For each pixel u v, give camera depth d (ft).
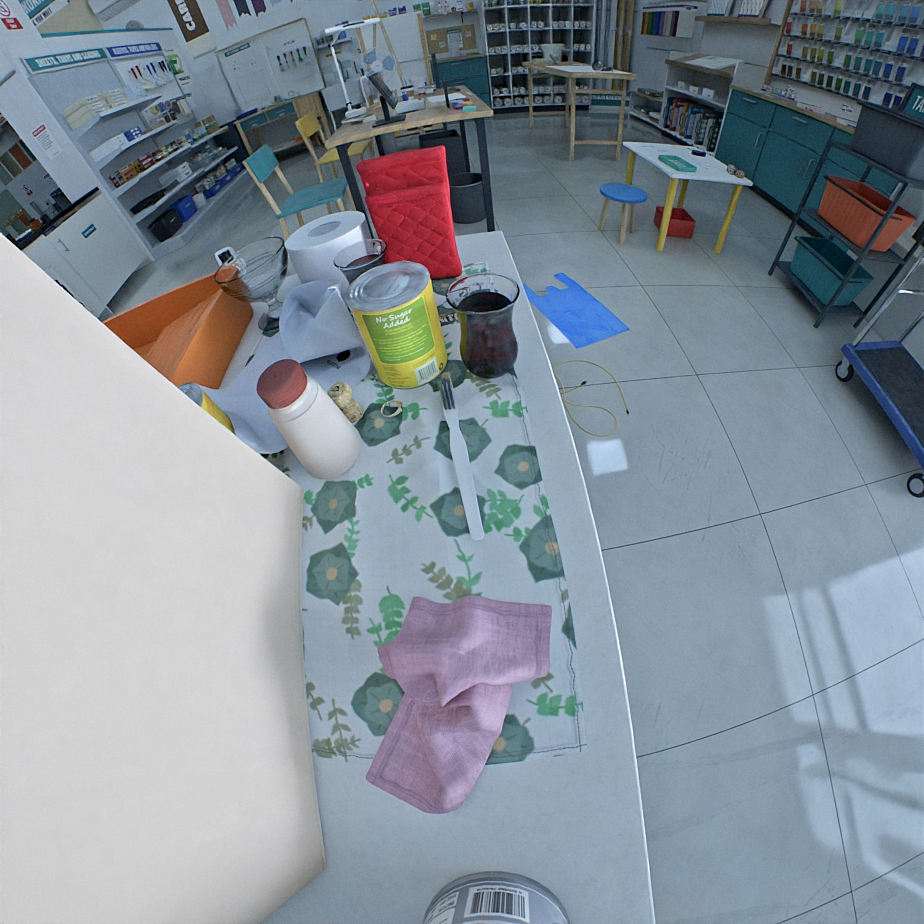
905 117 1.971
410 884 0.534
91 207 6.963
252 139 13.464
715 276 5.270
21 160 9.662
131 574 0.438
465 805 0.629
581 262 5.650
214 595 0.611
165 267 9.112
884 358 3.398
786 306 4.792
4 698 0.210
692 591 3.043
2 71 3.546
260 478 0.875
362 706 0.764
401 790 0.653
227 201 11.765
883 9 2.563
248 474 0.831
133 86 6.462
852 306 4.268
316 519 1.024
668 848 1.936
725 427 3.830
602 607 0.823
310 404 0.876
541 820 0.592
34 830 0.176
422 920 0.486
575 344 4.673
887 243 3.128
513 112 13.188
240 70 10.193
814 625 2.607
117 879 0.219
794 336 4.438
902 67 2.833
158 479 0.542
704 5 6.259
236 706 0.562
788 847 1.684
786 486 3.360
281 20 9.030
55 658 0.282
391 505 1.019
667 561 3.225
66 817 0.210
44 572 0.303
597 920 0.450
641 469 3.726
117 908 0.200
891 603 2.473
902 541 2.738
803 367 4.128
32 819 0.180
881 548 2.772
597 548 0.895
